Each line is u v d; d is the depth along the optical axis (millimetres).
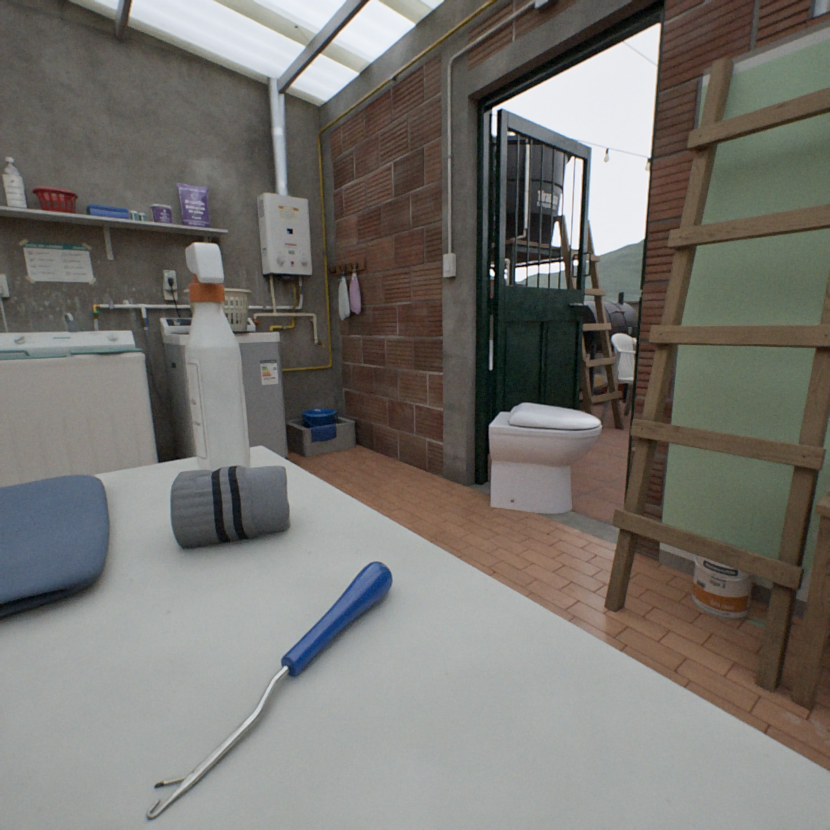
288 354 3523
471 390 2552
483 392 2545
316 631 243
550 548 1893
